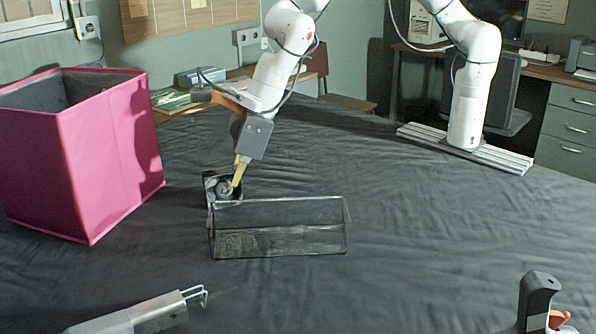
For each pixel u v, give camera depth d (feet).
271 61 2.766
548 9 8.985
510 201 3.166
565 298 2.250
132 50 6.232
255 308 2.263
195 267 2.555
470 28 3.410
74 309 2.225
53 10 5.342
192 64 7.104
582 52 7.428
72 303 2.264
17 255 2.618
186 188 3.386
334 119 4.665
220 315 2.217
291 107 5.011
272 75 2.790
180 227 2.920
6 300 2.256
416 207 3.117
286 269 2.540
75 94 3.354
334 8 9.298
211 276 2.486
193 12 6.642
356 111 4.881
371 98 11.577
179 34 6.734
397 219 2.986
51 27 5.375
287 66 2.797
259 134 2.834
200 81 2.836
